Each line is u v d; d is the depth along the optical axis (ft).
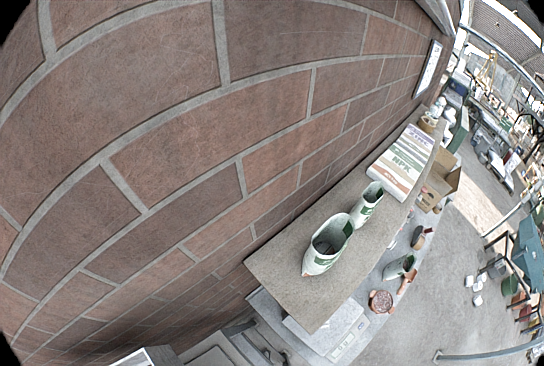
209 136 0.571
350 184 1.917
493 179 8.573
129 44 0.239
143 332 1.070
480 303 3.808
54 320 0.304
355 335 2.276
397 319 4.534
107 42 0.198
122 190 0.442
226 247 1.142
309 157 1.153
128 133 0.371
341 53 0.711
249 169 0.825
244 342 2.645
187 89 0.419
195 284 1.171
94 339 0.613
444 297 4.681
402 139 2.310
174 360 0.627
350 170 2.082
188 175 0.606
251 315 4.839
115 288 0.606
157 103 0.384
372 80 1.084
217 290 1.571
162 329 1.303
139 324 0.948
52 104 0.169
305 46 0.568
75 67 0.173
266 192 1.058
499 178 8.468
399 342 4.027
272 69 0.557
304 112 0.830
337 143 1.325
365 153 2.123
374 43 0.811
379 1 0.576
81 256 0.402
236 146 0.684
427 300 4.753
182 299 1.181
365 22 0.646
